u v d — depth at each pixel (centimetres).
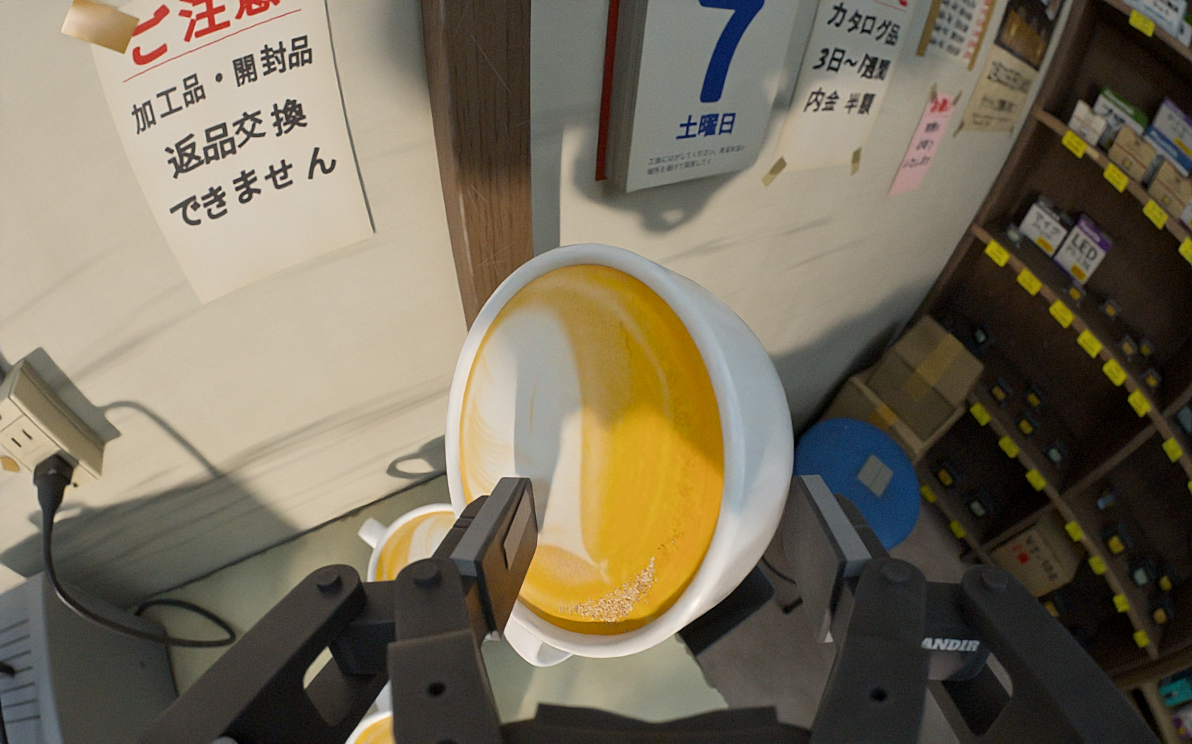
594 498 10.9
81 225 11.2
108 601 24.7
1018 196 89.0
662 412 9.8
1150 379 55.8
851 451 84.7
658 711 29.7
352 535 36.2
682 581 9.1
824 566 8.1
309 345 24.2
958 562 113.3
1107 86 52.9
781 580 110.8
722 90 23.6
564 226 29.0
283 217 18.1
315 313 23.0
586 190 27.7
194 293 17.5
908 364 86.2
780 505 10.0
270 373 23.7
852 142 38.2
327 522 37.0
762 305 52.8
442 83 15.3
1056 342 92.1
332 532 36.1
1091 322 67.1
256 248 18.2
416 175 21.0
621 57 21.0
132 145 11.1
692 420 9.3
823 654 98.0
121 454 19.3
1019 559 95.1
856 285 66.7
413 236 23.5
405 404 32.5
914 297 96.9
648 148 24.3
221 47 11.2
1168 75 35.8
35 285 10.6
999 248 79.7
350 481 35.0
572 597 11.2
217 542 29.9
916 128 42.9
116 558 23.1
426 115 19.0
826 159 38.1
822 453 84.0
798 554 9.9
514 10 14.0
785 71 28.0
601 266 11.3
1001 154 67.0
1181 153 38.9
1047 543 86.1
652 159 25.1
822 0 24.0
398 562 29.6
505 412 13.5
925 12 29.0
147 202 13.2
